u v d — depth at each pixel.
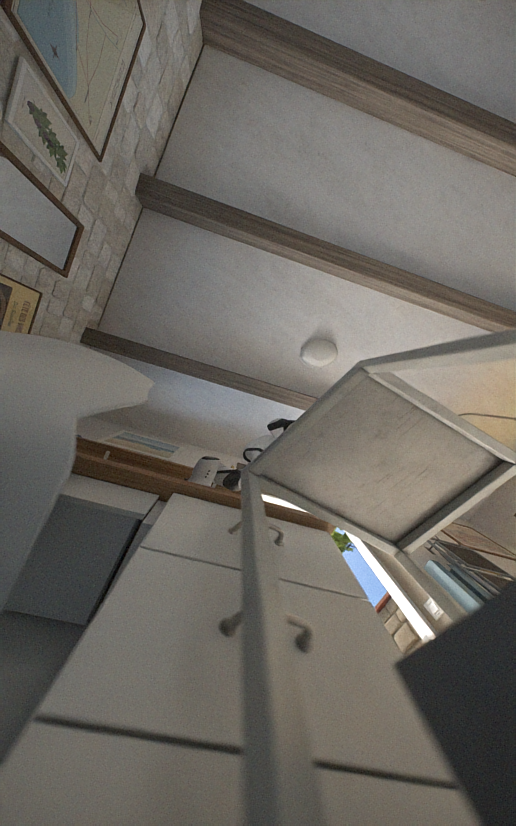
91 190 1.480
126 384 0.451
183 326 2.170
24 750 0.164
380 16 1.715
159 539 0.395
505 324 2.074
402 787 0.200
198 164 1.894
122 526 0.490
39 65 1.000
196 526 0.458
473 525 2.610
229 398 2.331
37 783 0.153
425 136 1.867
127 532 0.494
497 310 2.046
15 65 0.955
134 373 0.542
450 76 1.801
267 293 2.121
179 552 0.380
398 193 1.967
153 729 0.190
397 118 1.811
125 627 0.255
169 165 1.891
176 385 2.291
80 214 1.490
